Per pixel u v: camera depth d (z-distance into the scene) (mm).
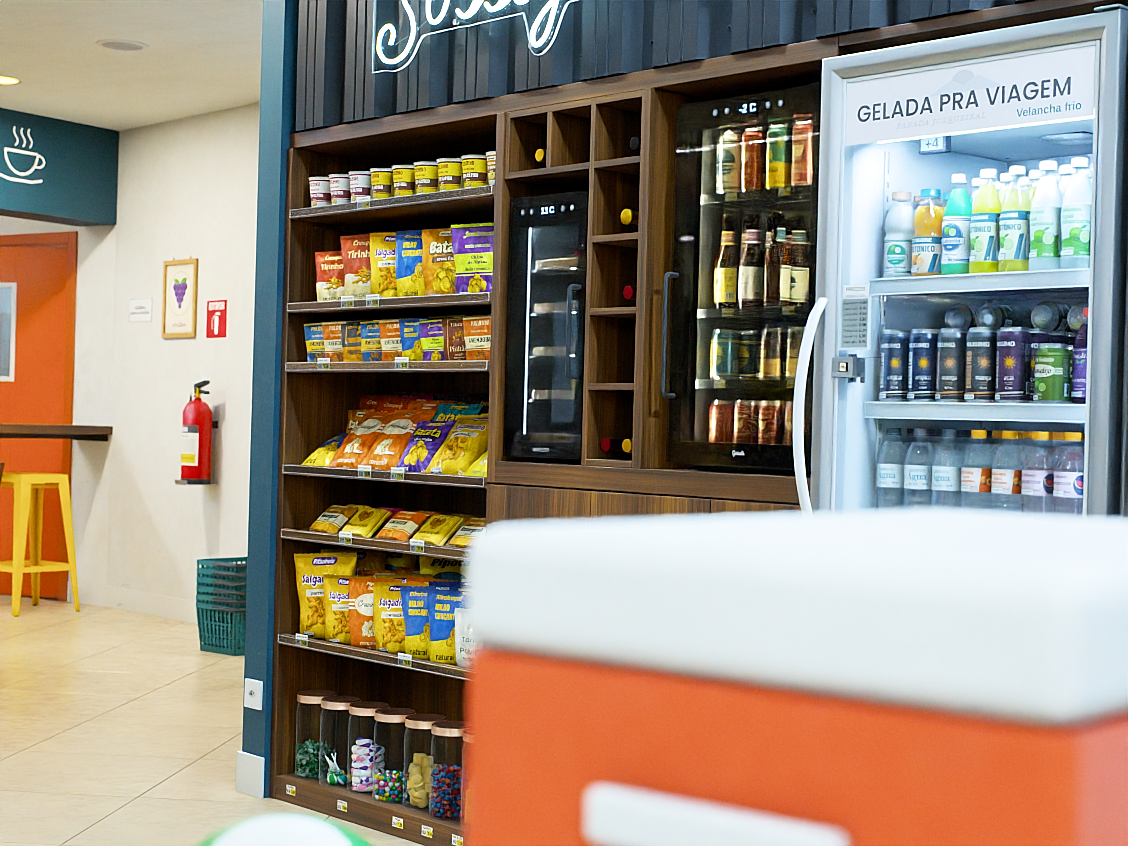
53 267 10551
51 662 7931
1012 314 3760
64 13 7238
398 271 4887
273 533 5258
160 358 9859
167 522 9768
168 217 9826
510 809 778
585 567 750
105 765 5669
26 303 10586
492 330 4550
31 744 5989
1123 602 641
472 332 4654
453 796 4721
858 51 3790
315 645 5106
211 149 9507
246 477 9190
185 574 9617
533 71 4448
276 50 5277
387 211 4963
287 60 5259
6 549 10604
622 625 736
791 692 694
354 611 5015
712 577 708
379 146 5169
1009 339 3480
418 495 5448
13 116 9628
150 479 9914
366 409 5347
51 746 5962
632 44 4218
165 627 9330
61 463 10535
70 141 9959
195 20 7300
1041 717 620
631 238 4191
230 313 9335
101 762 5716
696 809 702
